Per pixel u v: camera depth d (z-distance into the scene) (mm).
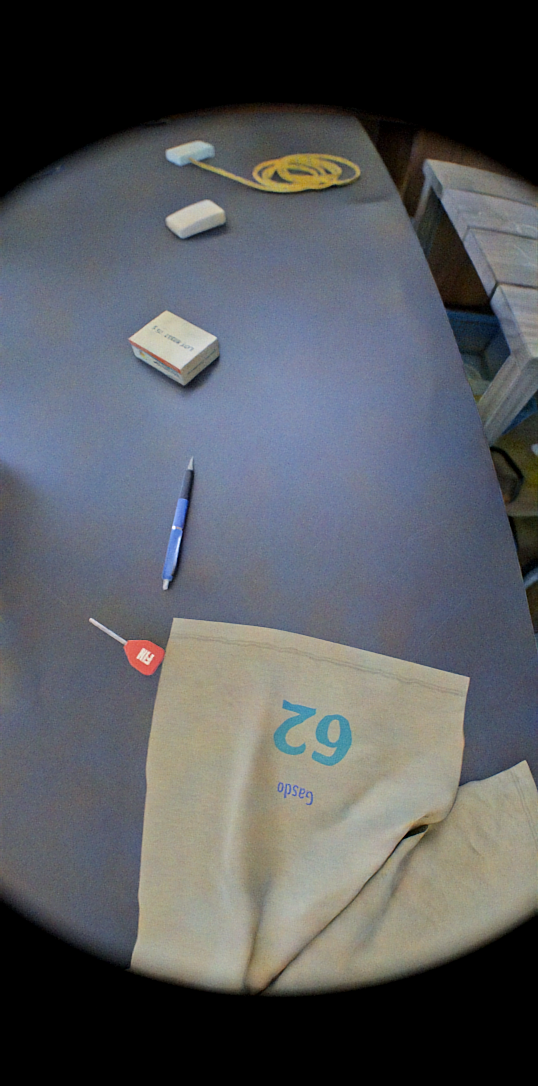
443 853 276
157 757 300
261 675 323
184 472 396
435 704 317
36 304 493
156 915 258
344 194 603
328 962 232
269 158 658
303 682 323
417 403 432
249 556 364
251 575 358
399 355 458
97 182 632
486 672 328
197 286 501
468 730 311
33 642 333
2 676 321
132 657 325
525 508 880
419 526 377
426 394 437
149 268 517
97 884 266
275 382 439
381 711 311
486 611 348
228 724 310
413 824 273
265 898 259
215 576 357
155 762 299
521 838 278
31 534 370
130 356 453
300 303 489
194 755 302
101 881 267
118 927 254
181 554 364
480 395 888
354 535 373
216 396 431
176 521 365
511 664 331
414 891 266
